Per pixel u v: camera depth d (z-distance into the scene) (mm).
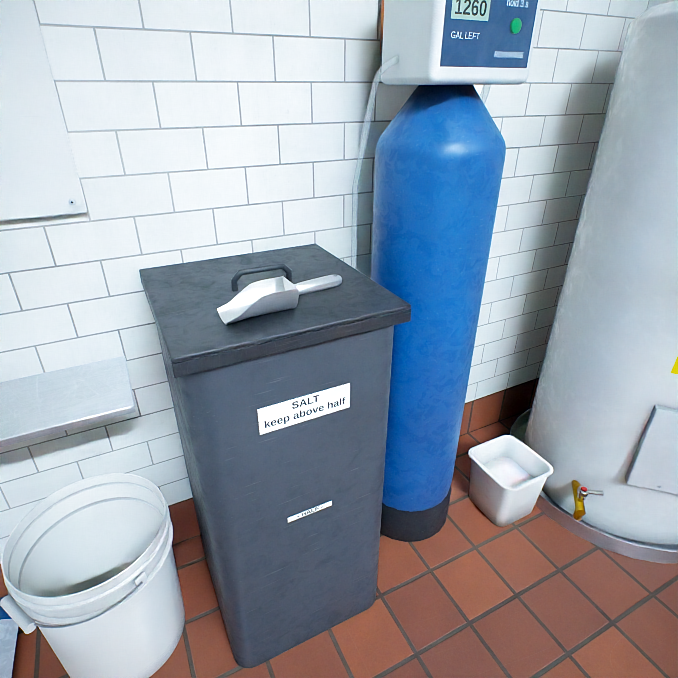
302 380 717
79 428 1007
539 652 1034
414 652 1034
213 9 791
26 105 721
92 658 886
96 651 877
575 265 1202
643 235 987
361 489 901
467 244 890
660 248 967
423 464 1152
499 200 1271
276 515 823
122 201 854
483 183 844
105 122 791
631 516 1236
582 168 1364
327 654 1031
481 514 1368
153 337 994
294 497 824
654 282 995
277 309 701
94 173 816
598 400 1176
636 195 983
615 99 1035
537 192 1323
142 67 781
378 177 909
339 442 815
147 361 1011
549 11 1087
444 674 995
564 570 1210
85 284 887
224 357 628
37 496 1031
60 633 841
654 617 1102
